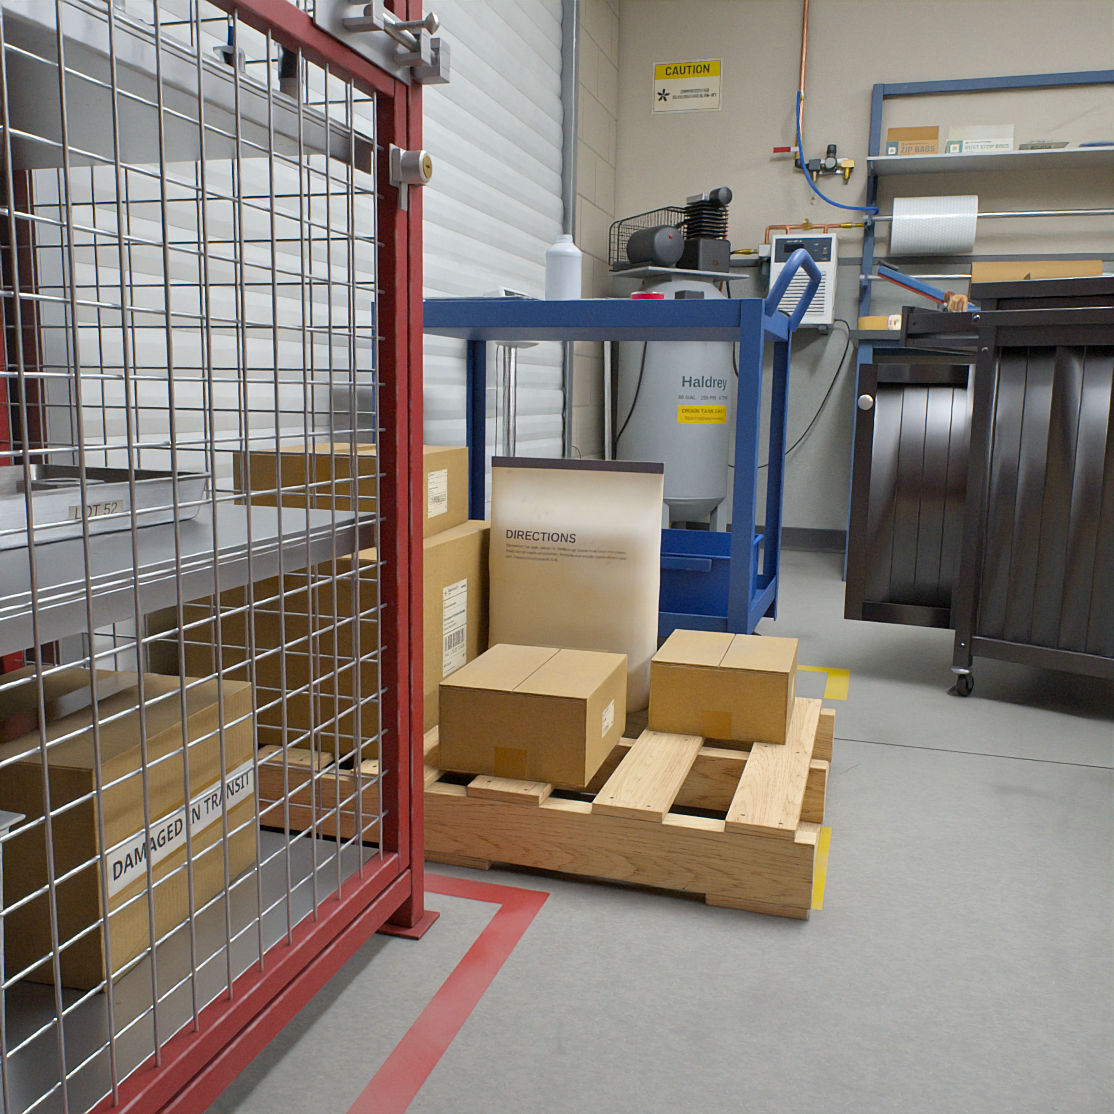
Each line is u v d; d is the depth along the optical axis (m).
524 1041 1.088
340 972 1.209
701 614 2.074
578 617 1.786
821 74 4.285
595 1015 1.135
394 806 1.245
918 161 3.962
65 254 1.437
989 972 1.235
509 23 3.162
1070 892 1.440
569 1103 0.994
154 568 0.860
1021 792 1.805
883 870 1.497
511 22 3.173
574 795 1.754
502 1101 0.995
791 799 1.435
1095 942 1.308
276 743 1.609
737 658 1.717
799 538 4.574
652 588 1.775
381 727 1.235
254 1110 0.976
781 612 3.269
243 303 0.897
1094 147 3.734
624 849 1.408
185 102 0.985
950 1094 1.017
